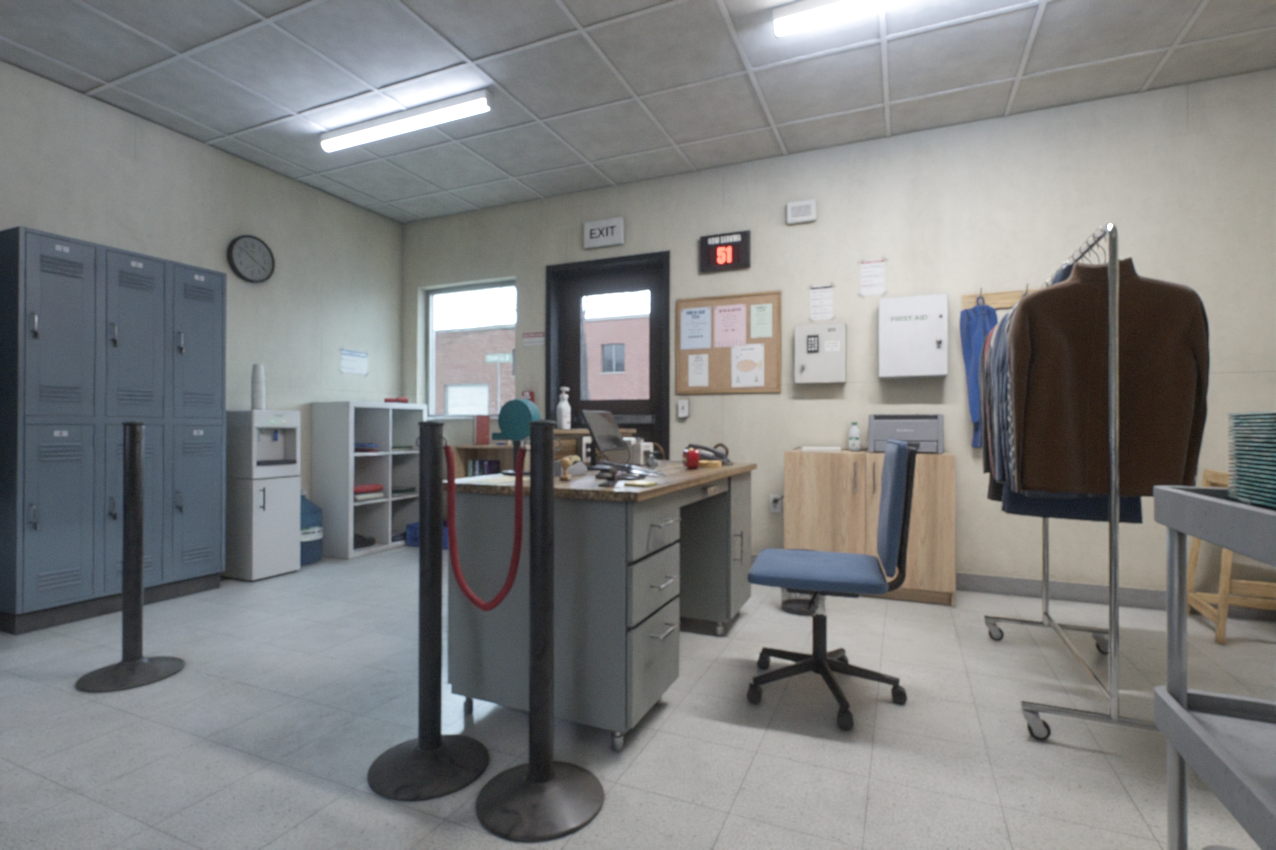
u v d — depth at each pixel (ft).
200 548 11.219
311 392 14.738
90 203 10.734
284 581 12.131
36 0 8.327
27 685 7.240
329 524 14.442
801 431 12.826
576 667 5.889
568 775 5.187
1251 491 2.769
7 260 9.060
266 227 13.698
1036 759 5.678
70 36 9.094
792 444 12.900
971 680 7.453
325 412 14.521
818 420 12.686
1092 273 6.146
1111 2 8.312
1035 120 11.155
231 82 10.265
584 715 5.850
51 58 9.619
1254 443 2.748
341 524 14.280
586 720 5.840
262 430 12.420
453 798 5.059
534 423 4.962
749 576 6.669
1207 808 4.951
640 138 12.258
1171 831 3.158
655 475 7.225
